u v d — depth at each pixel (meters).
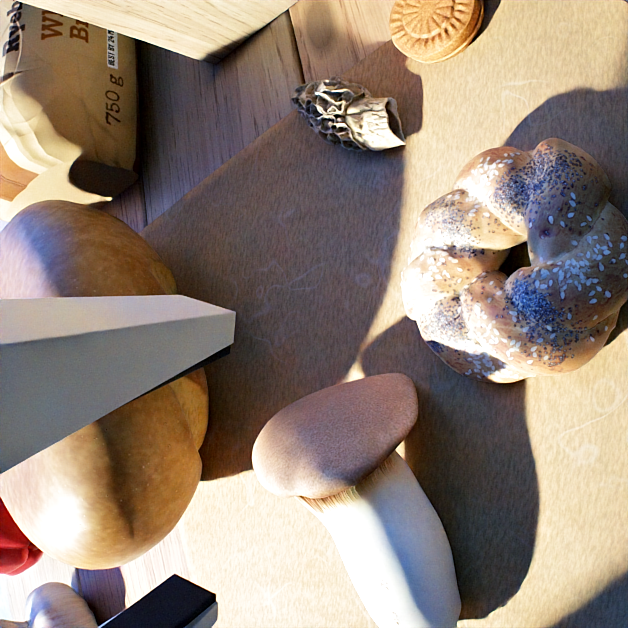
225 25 0.390
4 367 0.067
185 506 0.336
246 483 0.371
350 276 0.340
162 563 0.414
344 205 0.346
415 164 0.322
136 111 0.452
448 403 0.299
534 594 0.263
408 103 0.327
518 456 0.276
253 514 0.366
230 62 0.416
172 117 0.448
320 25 0.370
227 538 0.377
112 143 0.433
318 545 0.336
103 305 0.093
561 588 0.256
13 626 0.425
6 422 0.069
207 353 0.103
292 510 0.349
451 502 0.293
